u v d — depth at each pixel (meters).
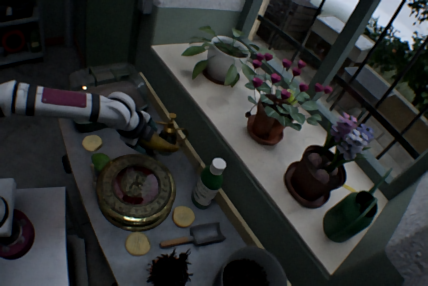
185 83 0.853
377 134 3.171
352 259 0.507
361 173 0.807
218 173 0.648
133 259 0.601
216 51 0.823
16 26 1.931
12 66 2.039
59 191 0.825
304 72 3.720
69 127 0.819
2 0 1.744
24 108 0.341
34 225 0.710
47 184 1.439
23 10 1.814
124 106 0.441
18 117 1.691
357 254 0.512
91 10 1.800
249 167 0.677
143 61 1.060
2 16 1.632
